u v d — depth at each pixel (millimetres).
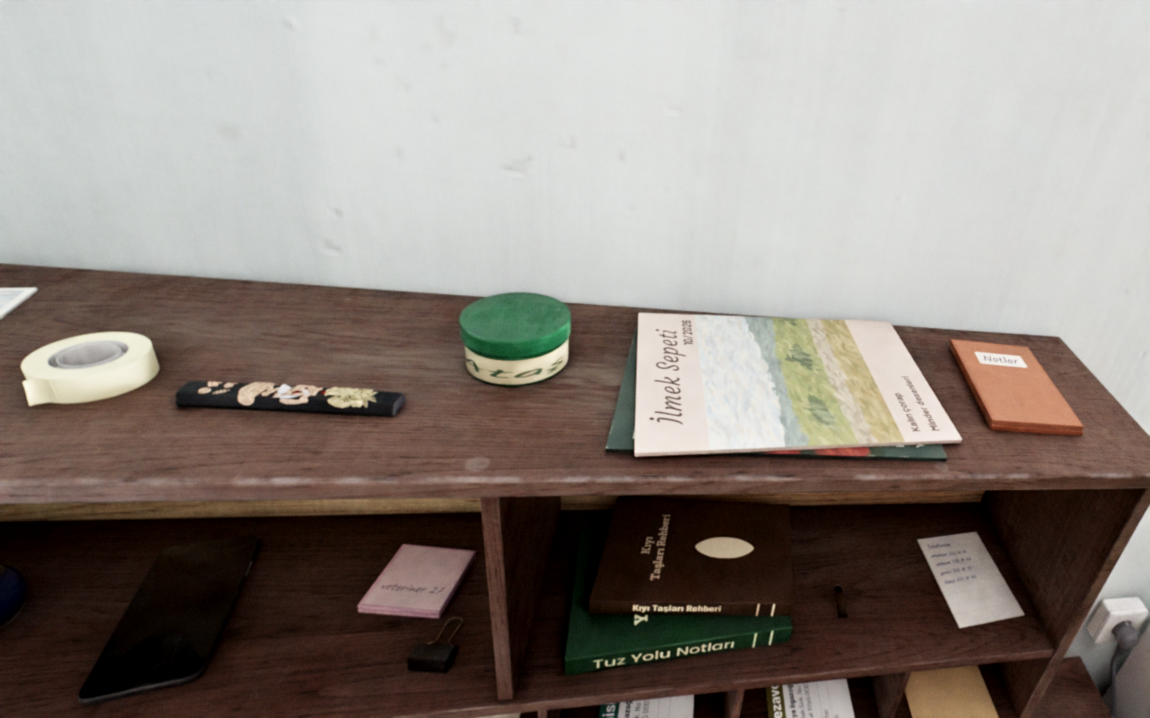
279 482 379
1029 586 768
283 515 660
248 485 375
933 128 634
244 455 389
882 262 697
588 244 613
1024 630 726
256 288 536
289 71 493
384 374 477
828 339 645
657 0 526
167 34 465
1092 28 619
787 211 643
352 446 412
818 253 674
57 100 470
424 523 686
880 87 602
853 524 813
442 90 522
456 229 579
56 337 441
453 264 593
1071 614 688
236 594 576
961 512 874
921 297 731
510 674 536
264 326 496
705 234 635
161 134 494
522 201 580
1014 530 810
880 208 664
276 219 542
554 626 617
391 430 431
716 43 552
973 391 625
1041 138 665
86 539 597
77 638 525
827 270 686
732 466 468
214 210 528
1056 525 726
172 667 513
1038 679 736
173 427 396
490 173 562
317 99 506
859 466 497
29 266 501
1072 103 654
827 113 603
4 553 571
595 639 590
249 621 564
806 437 503
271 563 613
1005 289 752
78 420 386
